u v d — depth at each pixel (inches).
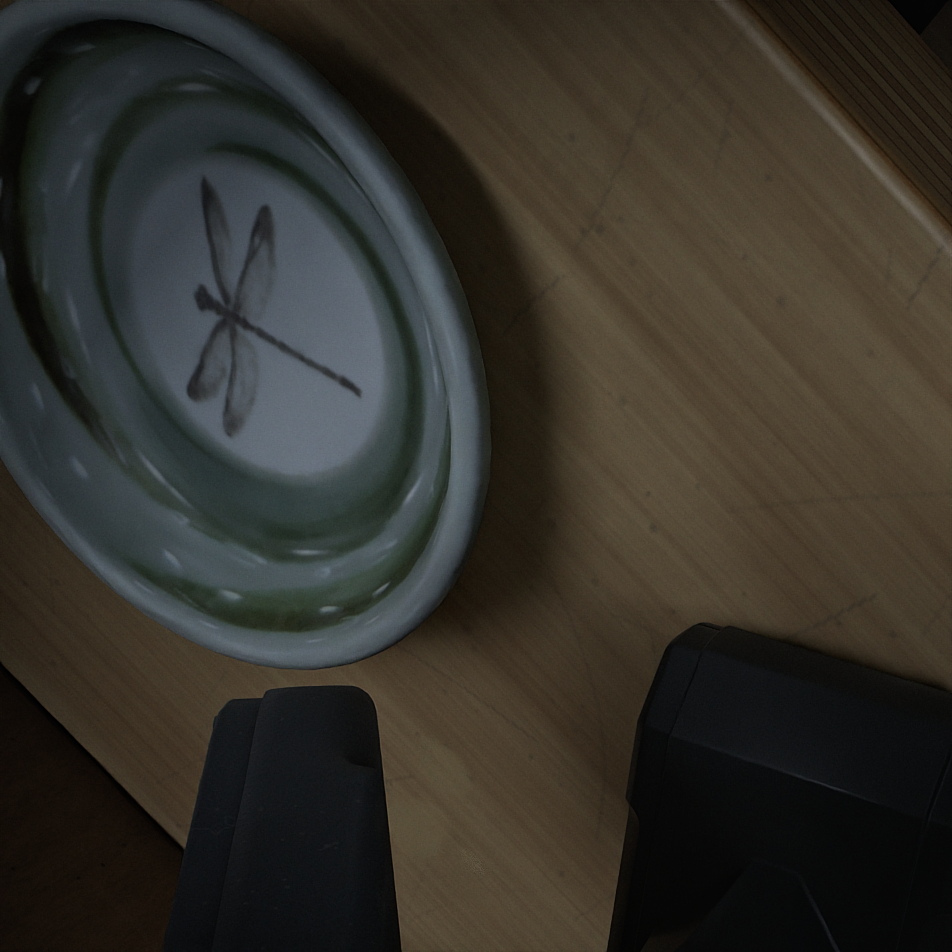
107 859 12.66
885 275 8.35
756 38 8.08
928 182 8.21
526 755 11.03
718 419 9.17
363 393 9.72
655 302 8.99
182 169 9.51
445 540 9.20
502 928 11.95
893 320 8.45
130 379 10.43
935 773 8.65
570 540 10.01
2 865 12.16
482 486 9.00
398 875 12.17
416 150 9.19
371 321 9.44
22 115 9.43
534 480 9.92
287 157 9.12
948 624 9.16
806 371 8.80
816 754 8.84
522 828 11.37
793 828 8.92
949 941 8.91
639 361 9.21
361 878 4.43
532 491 9.96
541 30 8.53
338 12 8.99
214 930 4.27
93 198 9.84
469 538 9.19
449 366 8.61
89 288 10.19
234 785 4.77
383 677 11.26
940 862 8.68
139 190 9.71
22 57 9.00
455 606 10.67
